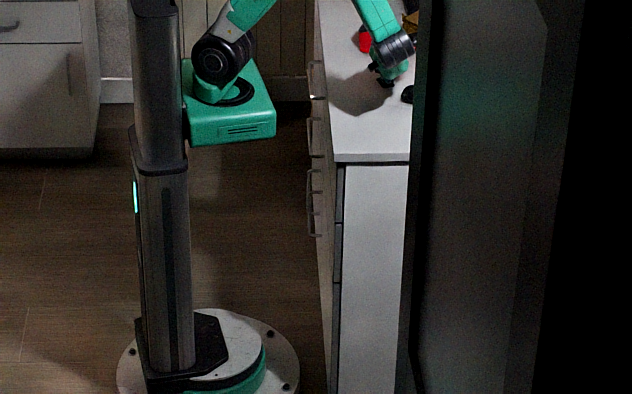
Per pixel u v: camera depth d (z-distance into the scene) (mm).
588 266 1320
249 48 3150
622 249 2314
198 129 3132
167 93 3079
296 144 4668
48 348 3814
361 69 3356
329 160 3345
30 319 3912
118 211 4339
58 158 4569
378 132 3127
